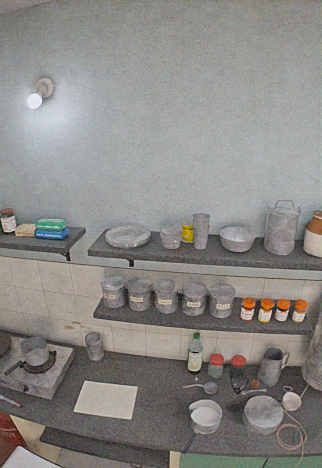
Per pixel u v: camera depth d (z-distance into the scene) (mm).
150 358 1698
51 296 1654
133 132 1236
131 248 1227
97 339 1717
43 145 1318
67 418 1290
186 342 1624
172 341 1637
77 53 1133
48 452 1589
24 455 1281
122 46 1099
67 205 1419
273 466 1163
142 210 1368
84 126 1256
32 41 1131
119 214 1394
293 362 1576
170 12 1018
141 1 1013
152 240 1300
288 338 1513
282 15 953
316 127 1103
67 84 1192
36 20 1090
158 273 1476
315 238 1111
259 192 1250
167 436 1219
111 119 1228
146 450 1477
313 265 1084
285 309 1350
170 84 1136
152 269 1480
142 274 1493
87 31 1090
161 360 1683
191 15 1012
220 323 1278
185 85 1128
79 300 1628
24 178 1399
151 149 1253
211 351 1625
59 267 1562
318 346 1231
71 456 1721
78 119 1247
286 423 1239
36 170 1373
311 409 1295
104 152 1289
